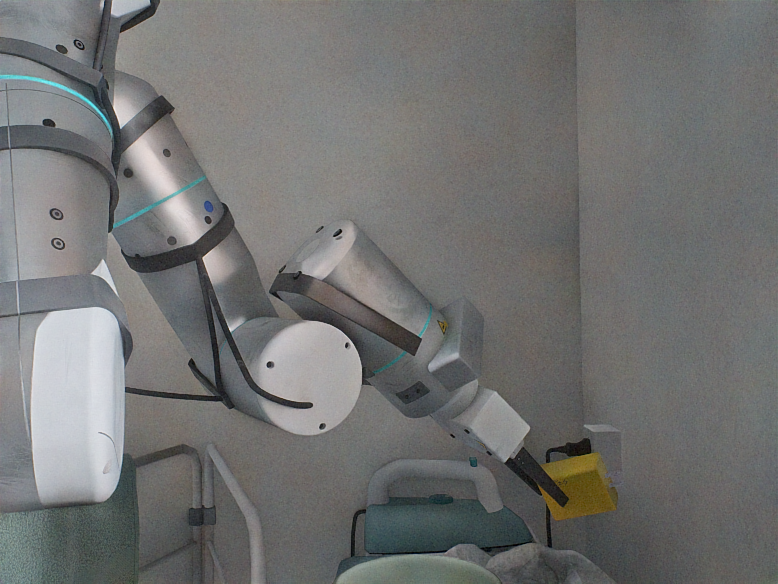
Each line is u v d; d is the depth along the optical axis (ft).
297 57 4.667
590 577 3.311
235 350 2.142
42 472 1.287
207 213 2.342
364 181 4.647
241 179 4.663
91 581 3.533
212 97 4.674
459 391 2.395
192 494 4.640
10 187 1.476
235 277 2.382
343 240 2.204
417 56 4.652
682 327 2.943
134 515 3.811
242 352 2.252
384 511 4.030
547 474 2.664
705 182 2.702
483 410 2.428
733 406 2.503
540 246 4.619
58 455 1.281
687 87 2.859
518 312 4.616
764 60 2.260
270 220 4.655
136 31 4.690
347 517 4.619
